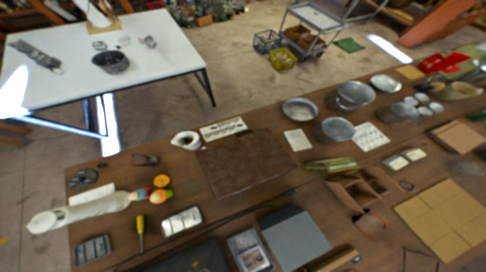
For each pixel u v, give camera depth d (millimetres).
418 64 1195
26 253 1265
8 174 1558
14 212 1402
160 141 866
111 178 769
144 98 2034
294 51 2526
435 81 1107
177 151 840
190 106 1981
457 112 984
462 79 1039
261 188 755
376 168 715
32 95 1012
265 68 2329
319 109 983
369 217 701
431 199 733
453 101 1026
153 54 1218
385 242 658
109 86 1056
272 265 615
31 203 1438
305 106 990
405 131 914
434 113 978
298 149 853
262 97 2064
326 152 847
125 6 2645
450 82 1092
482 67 949
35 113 1905
